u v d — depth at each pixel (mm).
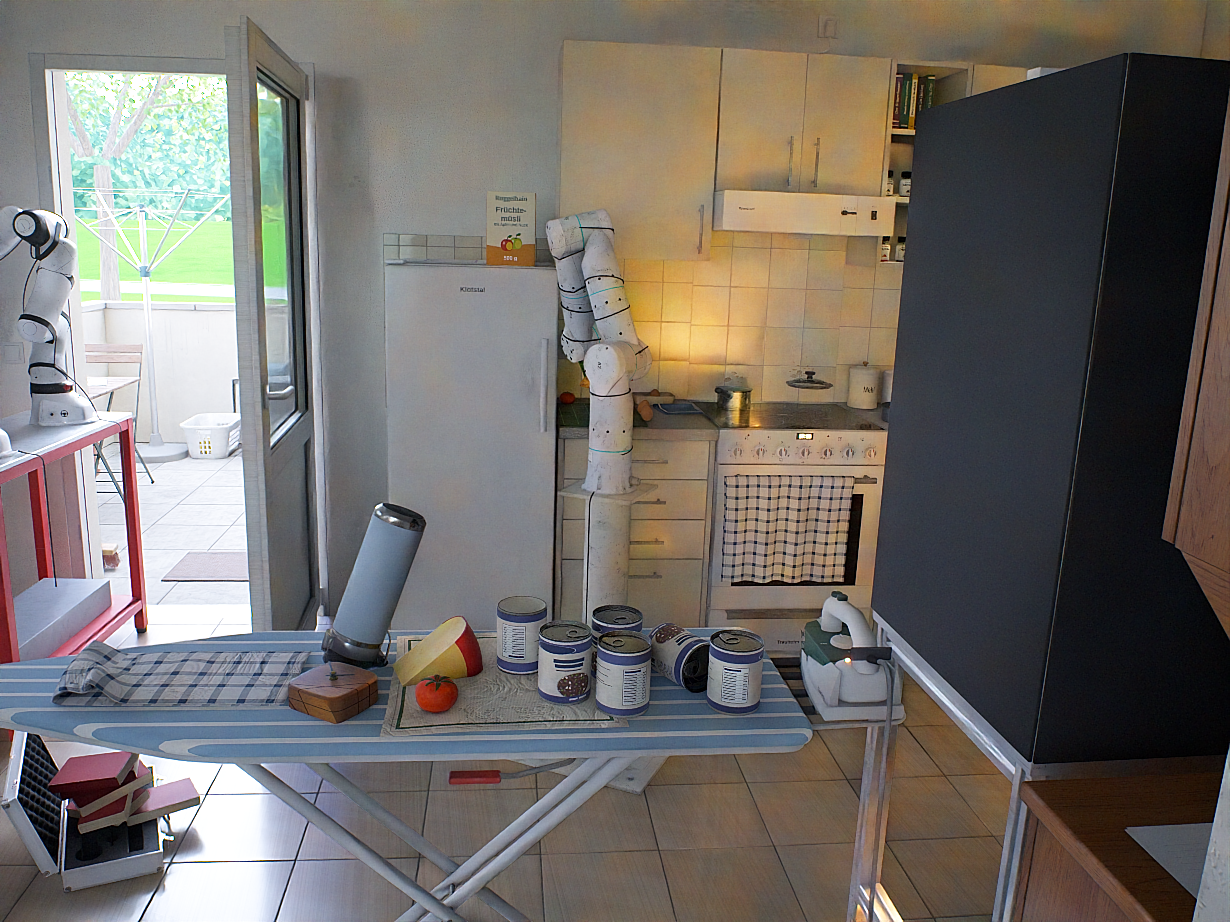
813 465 3351
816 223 3299
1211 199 1205
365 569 1422
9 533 3723
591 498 2733
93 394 4651
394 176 3582
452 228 3644
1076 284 1259
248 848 2423
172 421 6916
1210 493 928
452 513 3221
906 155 3726
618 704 1333
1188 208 1204
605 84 3273
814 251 3795
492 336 3107
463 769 2829
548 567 3297
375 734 1272
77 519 3738
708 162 3364
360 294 3663
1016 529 1403
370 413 3765
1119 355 1236
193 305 6738
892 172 3524
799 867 2427
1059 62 3737
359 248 3626
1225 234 910
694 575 3429
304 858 2393
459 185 3613
